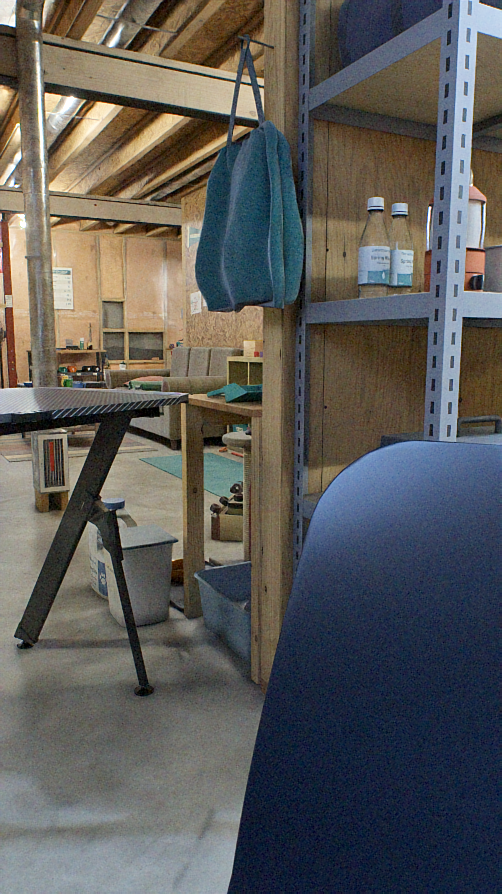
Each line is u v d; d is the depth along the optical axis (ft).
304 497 4.960
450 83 3.364
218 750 4.757
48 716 5.187
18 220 29.122
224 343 21.212
